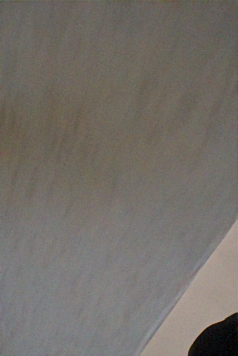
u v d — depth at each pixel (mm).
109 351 337
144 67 222
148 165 248
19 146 275
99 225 281
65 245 301
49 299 334
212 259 1273
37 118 260
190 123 227
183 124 228
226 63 206
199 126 226
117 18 215
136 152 246
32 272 326
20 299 347
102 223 280
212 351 113
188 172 241
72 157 264
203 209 248
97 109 243
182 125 229
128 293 300
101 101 239
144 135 240
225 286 1253
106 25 219
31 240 310
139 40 216
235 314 121
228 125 220
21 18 233
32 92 253
